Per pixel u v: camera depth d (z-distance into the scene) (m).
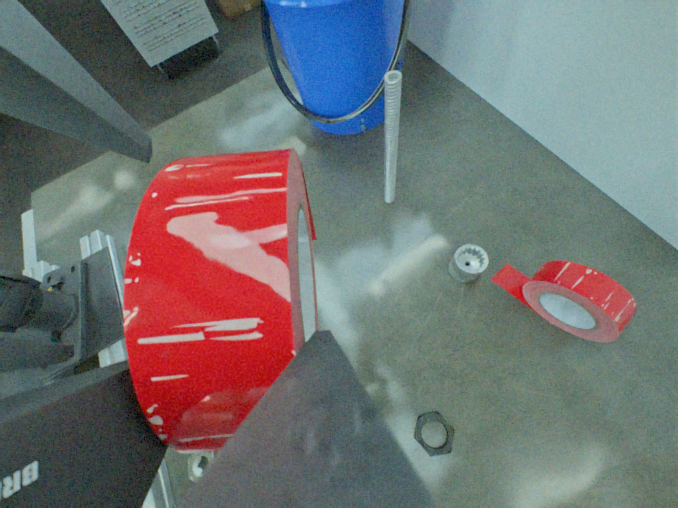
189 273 0.069
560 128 0.504
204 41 2.173
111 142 0.110
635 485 0.348
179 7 1.722
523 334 0.430
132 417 0.073
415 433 0.397
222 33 2.177
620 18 0.363
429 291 0.477
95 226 0.649
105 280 0.531
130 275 0.070
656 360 0.393
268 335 0.068
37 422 0.053
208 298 0.068
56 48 0.087
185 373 0.069
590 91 0.434
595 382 0.394
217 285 0.069
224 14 2.237
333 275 0.514
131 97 2.042
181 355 0.068
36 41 0.083
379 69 0.513
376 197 0.563
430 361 0.436
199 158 0.096
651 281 0.431
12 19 0.078
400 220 0.535
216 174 0.084
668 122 0.375
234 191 0.079
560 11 0.415
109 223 0.646
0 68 0.083
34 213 0.696
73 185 0.713
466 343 0.438
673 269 0.433
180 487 0.423
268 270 0.069
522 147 0.555
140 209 0.077
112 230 0.637
